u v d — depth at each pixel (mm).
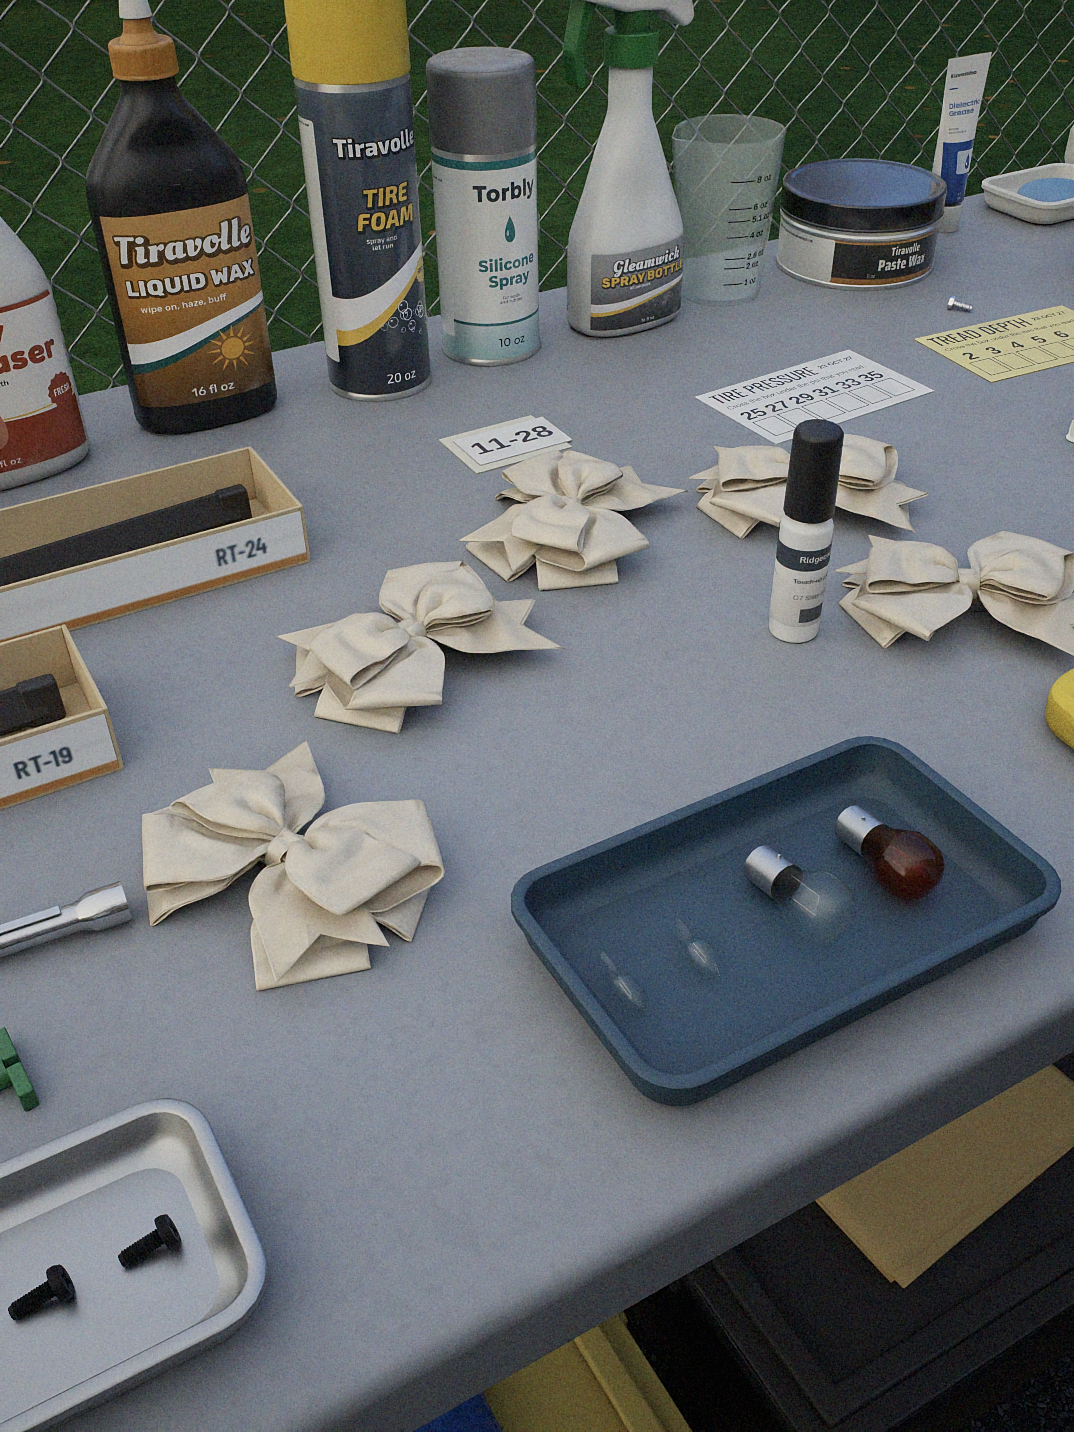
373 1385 347
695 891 477
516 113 763
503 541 653
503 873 491
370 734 557
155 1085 420
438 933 468
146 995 448
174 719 567
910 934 459
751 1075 419
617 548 636
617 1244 377
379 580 652
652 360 854
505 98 754
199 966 458
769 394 810
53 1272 357
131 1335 352
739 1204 395
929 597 596
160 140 688
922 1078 420
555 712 567
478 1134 404
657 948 456
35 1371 345
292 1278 368
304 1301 363
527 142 779
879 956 452
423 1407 364
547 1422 754
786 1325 788
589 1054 427
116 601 624
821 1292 812
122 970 457
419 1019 439
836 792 515
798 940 458
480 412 798
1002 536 639
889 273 937
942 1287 814
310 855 461
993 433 766
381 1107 412
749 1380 789
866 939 458
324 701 565
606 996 440
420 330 803
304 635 593
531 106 771
